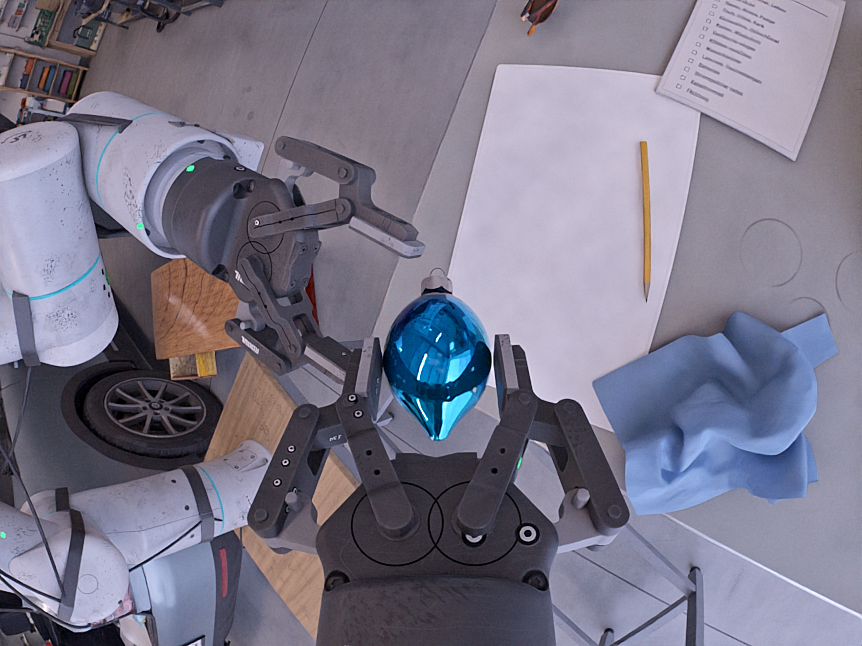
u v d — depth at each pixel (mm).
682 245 371
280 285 245
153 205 245
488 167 474
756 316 335
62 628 1500
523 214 454
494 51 463
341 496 603
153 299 1775
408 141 1363
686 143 359
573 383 432
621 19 380
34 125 228
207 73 2100
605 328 413
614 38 387
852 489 274
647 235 381
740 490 340
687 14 340
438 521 136
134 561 465
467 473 149
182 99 2260
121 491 480
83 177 262
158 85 2511
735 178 338
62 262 260
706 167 352
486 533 130
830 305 293
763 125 311
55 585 300
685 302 372
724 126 338
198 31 2220
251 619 2040
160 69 2520
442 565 124
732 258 345
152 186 243
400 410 1410
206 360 1640
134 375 1829
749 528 332
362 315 1482
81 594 324
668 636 942
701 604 765
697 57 337
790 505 310
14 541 282
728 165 340
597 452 150
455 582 97
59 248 252
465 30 1234
